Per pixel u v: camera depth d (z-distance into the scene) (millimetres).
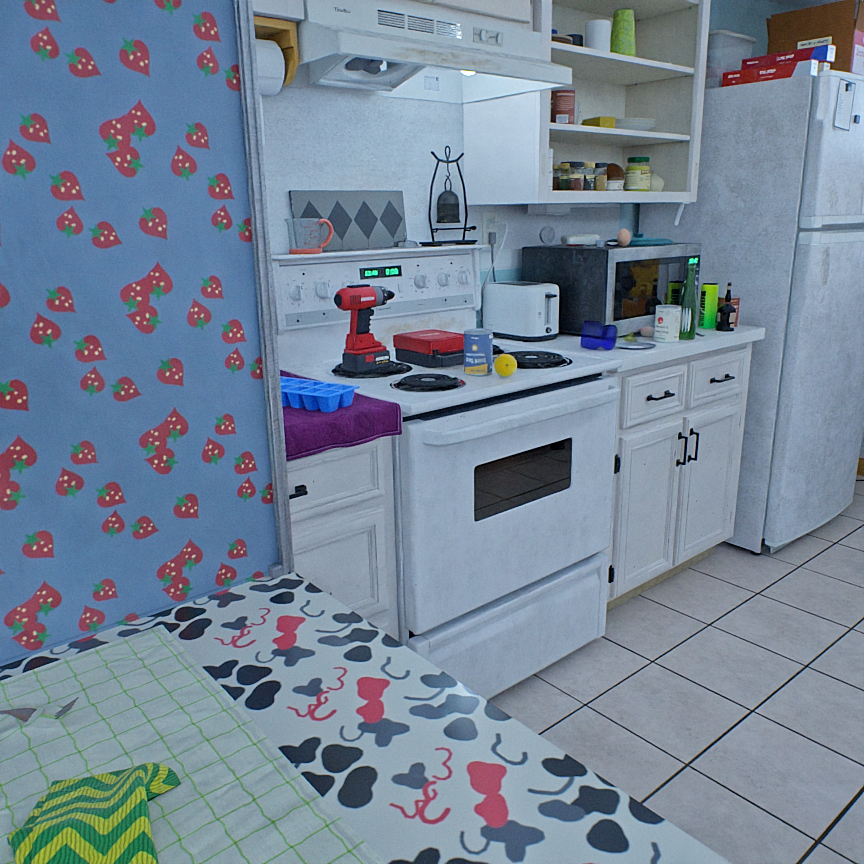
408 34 1829
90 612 1079
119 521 1079
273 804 765
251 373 1165
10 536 990
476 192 2428
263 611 1144
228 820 745
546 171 2234
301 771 812
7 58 881
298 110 2046
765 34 3420
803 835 1634
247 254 1122
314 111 2076
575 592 2209
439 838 720
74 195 956
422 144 2330
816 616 2512
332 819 745
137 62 972
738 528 2966
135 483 1083
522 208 2659
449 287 2418
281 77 1696
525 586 2104
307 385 1689
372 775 804
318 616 1127
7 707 924
